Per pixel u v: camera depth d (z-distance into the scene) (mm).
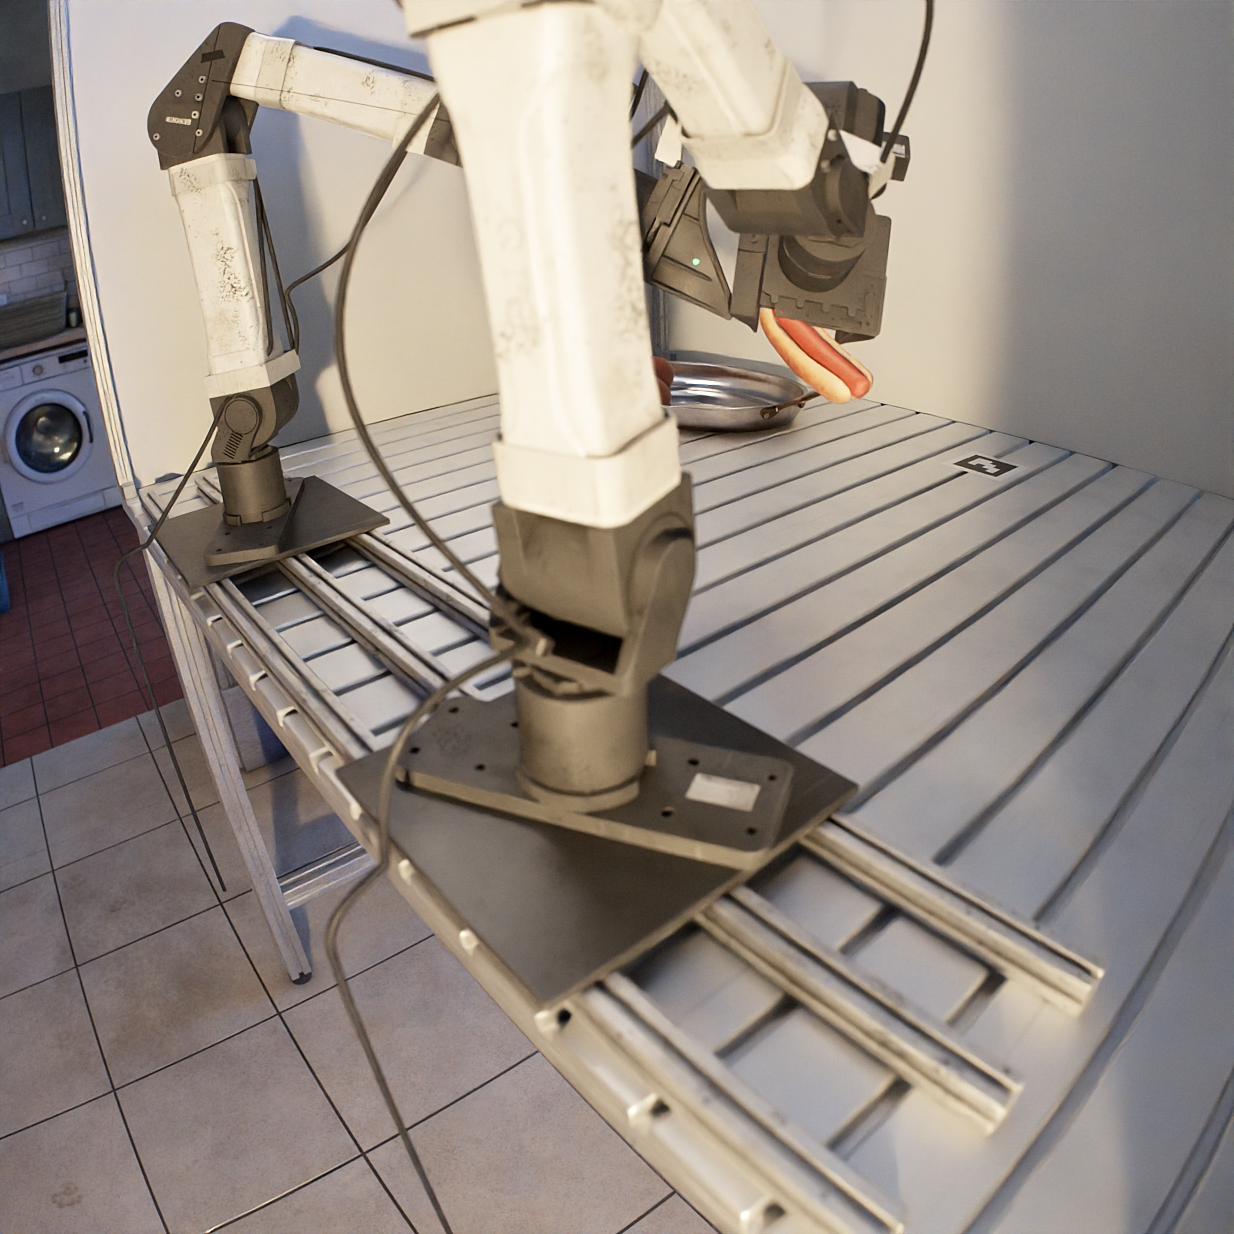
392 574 720
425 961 1449
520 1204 1025
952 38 889
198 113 582
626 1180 1056
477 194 294
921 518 789
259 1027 1303
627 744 388
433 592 670
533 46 246
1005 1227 223
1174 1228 206
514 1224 996
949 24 883
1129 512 789
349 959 1451
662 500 359
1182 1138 235
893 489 863
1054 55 798
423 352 1227
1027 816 413
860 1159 258
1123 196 806
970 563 694
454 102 276
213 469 1065
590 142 278
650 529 356
